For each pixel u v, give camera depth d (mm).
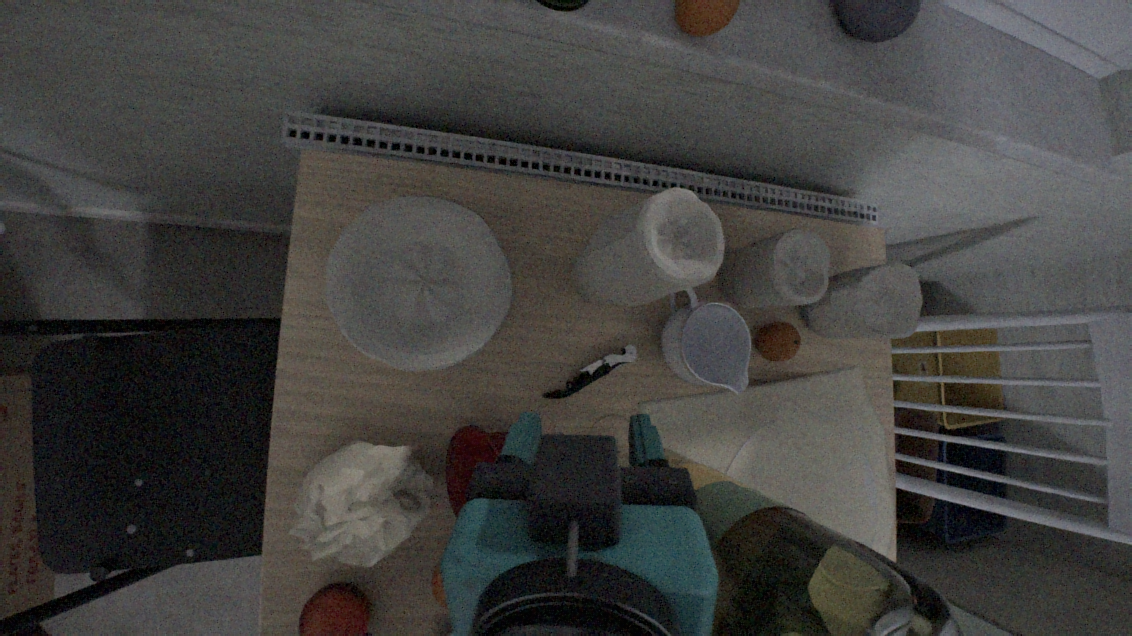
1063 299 1094
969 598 887
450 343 341
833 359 530
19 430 746
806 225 542
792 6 357
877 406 542
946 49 412
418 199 346
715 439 459
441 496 390
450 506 391
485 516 144
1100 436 990
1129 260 961
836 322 470
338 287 321
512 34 351
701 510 214
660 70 391
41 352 526
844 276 474
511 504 150
